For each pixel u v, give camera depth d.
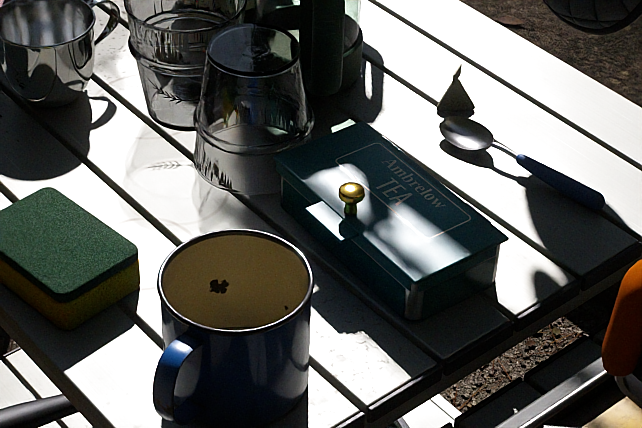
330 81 0.981
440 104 1.042
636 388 0.663
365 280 0.888
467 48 1.117
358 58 1.058
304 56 1.024
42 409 1.318
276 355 0.761
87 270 0.847
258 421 0.788
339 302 0.878
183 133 1.015
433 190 0.904
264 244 0.807
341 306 0.875
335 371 0.830
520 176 0.986
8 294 0.875
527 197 0.967
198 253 0.805
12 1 1.027
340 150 0.936
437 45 1.119
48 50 0.985
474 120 1.038
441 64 1.097
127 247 0.864
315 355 0.840
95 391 0.812
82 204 0.947
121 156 0.991
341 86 1.054
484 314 0.873
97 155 0.991
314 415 0.802
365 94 1.061
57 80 1.004
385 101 1.054
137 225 0.931
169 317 0.759
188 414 0.773
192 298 0.824
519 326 0.874
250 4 1.129
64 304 0.836
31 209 0.891
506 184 0.978
